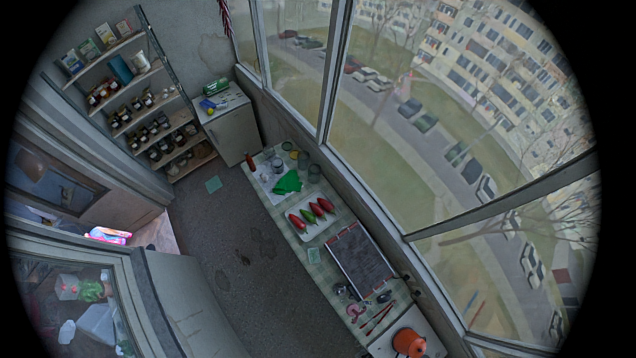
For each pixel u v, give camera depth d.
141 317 0.680
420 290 0.772
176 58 1.102
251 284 1.629
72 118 0.587
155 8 0.647
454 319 0.638
